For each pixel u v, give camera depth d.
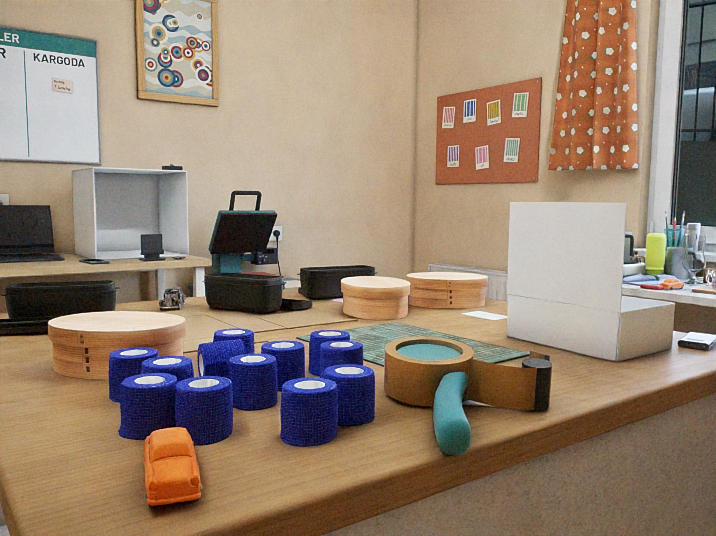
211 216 3.339
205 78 3.234
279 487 0.486
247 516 0.442
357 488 0.495
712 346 0.988
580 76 2.967
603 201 3.030
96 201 2.937
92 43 2.906
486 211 3.647
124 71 3.012
